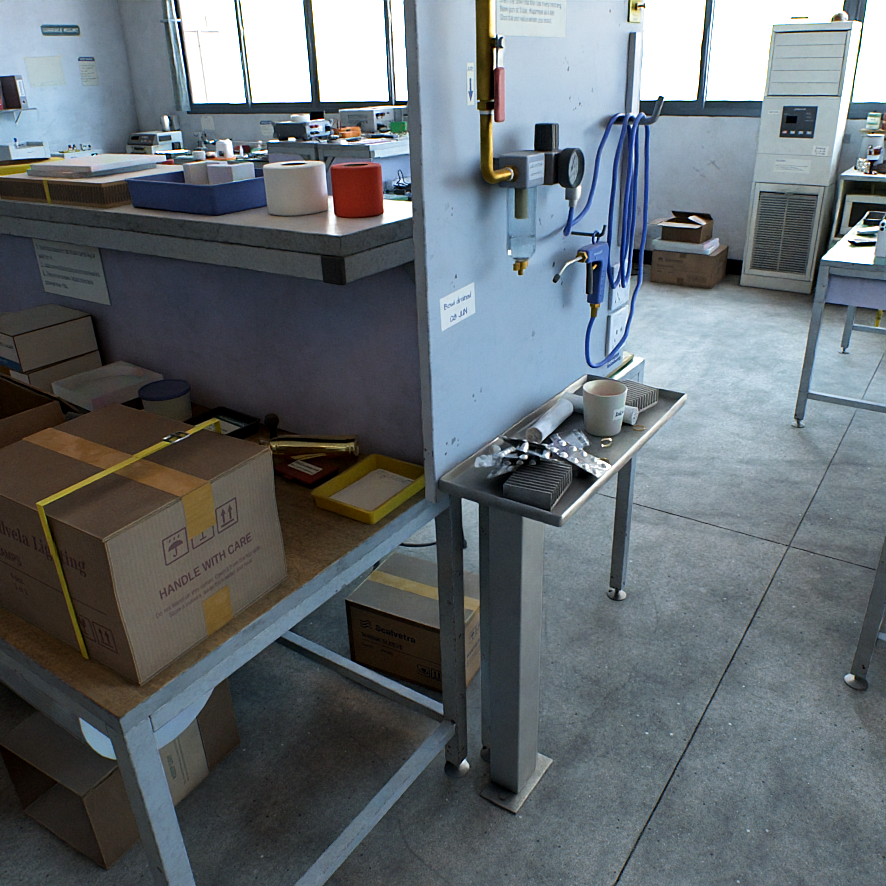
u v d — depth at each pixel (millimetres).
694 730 1949
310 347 1576
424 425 1104
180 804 1789
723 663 2163
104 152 9061
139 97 9152
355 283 1444
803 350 4457
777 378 4077
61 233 1487
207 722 1824
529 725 1739
